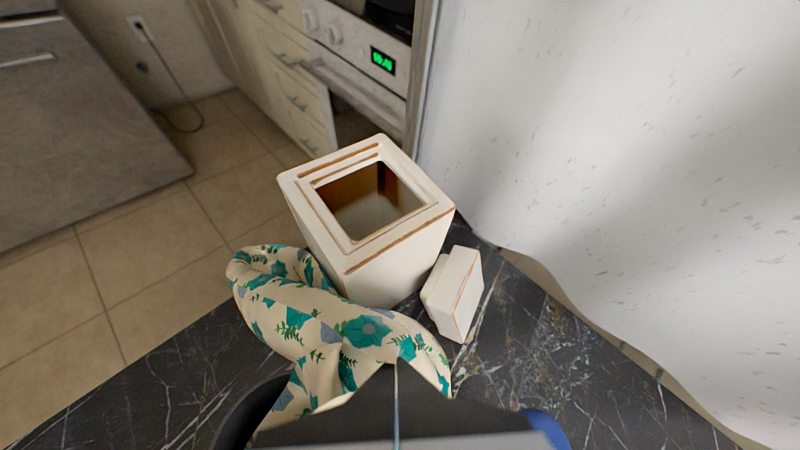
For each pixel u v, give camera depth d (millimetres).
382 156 217
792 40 132
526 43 202
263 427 175
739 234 174
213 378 242
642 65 163
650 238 222
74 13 1222
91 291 1017
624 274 251
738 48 143
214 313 274
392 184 247
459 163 333
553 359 281
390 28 502
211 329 265
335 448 61
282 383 187
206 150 1505
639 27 152
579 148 216
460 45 246
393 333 130
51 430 212
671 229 206
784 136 145
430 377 142
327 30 583
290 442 65
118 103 969
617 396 267
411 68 256
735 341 220
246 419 175
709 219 184
